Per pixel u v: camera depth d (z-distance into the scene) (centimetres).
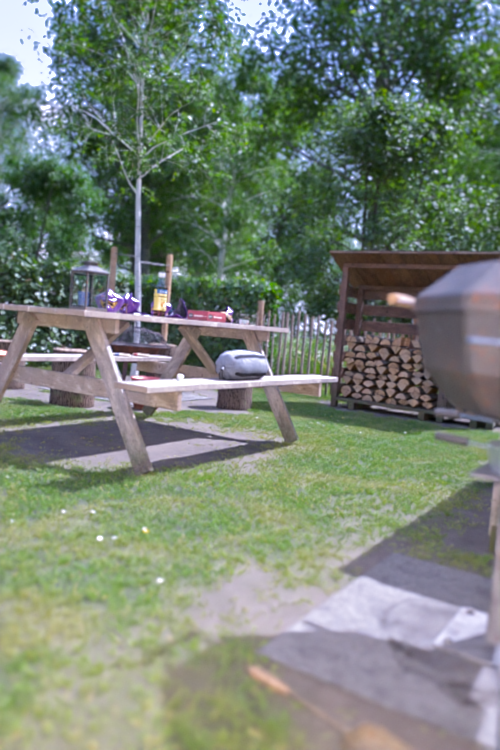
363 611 170.4
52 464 299.9
